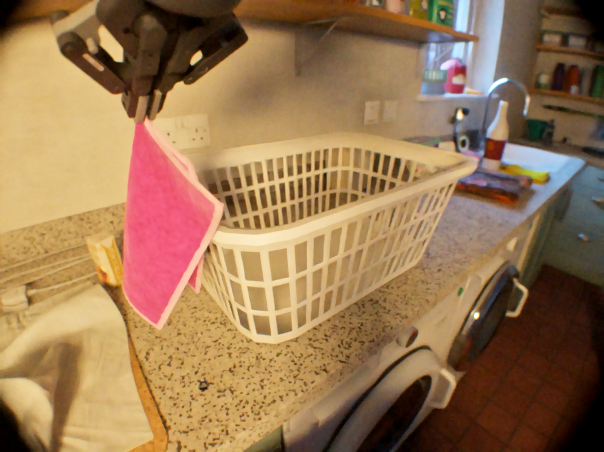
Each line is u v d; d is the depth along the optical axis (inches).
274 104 36.35
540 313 67.51
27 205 24.27
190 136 31.09
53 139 24.00
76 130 24.91
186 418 13.30
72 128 24.66
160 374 15.41
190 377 15.34
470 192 39.27
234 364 16.18
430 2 39.05
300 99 38.39
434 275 23.47
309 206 35.61
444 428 44.95
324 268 15.80
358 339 17.80
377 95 46.86
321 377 15.50
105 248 20.23
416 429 45.14
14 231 23.74
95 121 25.63
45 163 24.20
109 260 20.62
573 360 54.26
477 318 36.43
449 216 33.26
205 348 17.11
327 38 37.62
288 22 33.17
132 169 10.51
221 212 9.89
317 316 18.18
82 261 24.65
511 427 43.80
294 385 15.07
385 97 48.17
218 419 13.34
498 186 37.19
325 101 40.97
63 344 15.87
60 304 17.44
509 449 40.51
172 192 10.67
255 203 36.37
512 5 65.95
